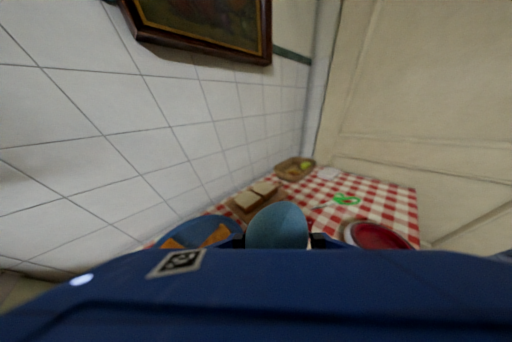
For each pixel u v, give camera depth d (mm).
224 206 581
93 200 334
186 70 362
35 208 276
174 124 392
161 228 495
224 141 539
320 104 812
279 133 790
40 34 212
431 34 427
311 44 677
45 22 212
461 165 521
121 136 324
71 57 238
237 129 561
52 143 260
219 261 62
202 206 594
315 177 749
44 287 319
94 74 262
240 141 599
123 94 299
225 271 55
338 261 58
